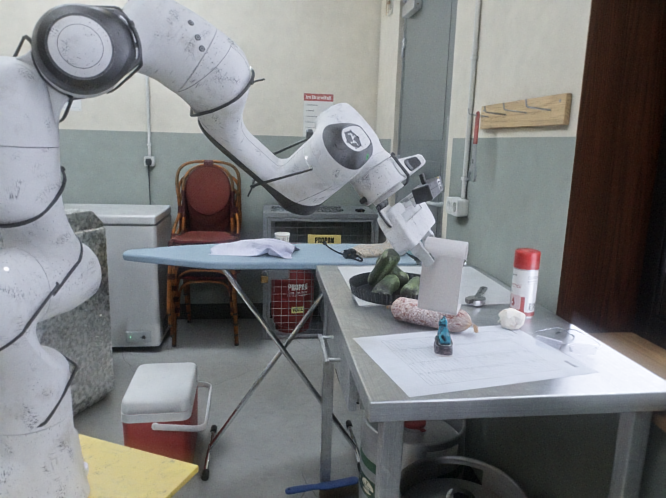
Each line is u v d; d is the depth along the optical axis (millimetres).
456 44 2220
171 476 871
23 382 709
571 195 1383
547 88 1496
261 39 3641
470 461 1599
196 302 3942
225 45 739
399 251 877
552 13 1471
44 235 718
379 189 920
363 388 981
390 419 932
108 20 629
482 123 1903
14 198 663
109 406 2646
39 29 601
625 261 1440
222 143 836
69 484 776
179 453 2075
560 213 1426
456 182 2211
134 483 850
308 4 3634
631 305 1469
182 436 2062
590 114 1347
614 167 1383
